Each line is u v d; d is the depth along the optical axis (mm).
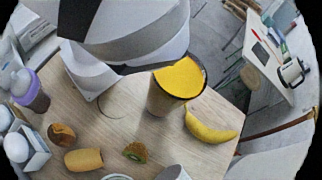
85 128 291
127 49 66
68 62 266
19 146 147
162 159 301
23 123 215
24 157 153
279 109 878
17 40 348
